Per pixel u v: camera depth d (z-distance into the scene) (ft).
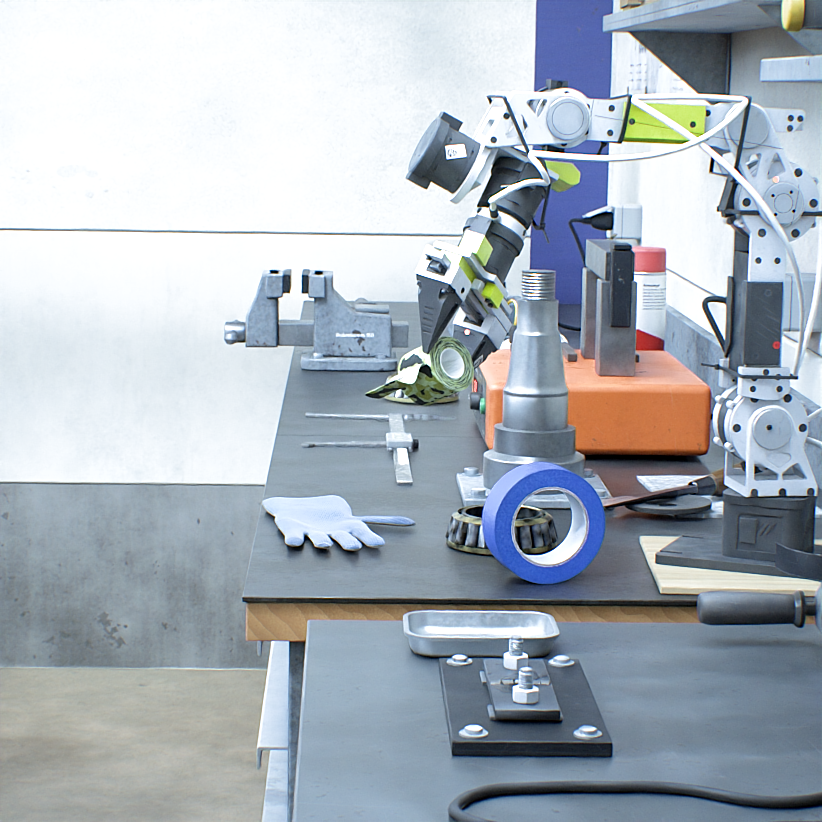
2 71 16.525
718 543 7.594
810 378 9.573
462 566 7.446
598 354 9.819
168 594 17.167
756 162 7.247
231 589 17.176
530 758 5.315
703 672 6.131
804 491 7.313
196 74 16.572
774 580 7.179
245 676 17.082
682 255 13.252
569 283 16.888
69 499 17.031
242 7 16.508
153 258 16.768
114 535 17.084
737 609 6.386
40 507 17.034
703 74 11.696
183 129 16.630
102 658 17.227
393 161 16.714
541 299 8.591
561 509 8.491
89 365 16.874
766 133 7.098
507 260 7.026
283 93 16.612
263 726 7.621
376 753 5.335
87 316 16.818
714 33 11.665
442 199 16.768
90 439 16.960
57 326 16.822
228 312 16.846
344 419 10.709
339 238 16.788
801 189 7.160
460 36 16.589
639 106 6.977
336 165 16.705
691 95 7.021
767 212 6.750
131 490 17.036
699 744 5.452
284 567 7.385
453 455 9.706
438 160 6.984
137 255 16.760
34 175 16.647
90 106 16.583
